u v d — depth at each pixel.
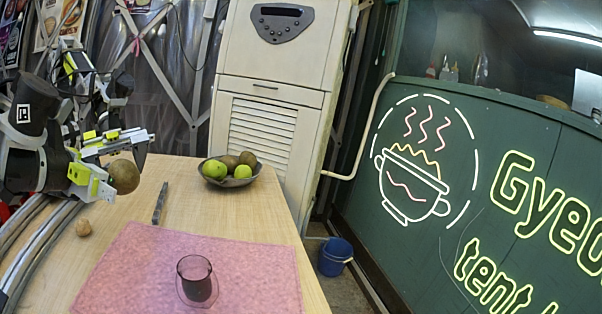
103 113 0.358
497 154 0.639
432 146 0.965
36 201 0.305
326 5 0.837
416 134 1.072
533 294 0.390
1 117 0.063
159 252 0.415
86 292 0.235
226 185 0.699
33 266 0.182
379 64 1.405
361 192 1.521
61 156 0.171
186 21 2.214
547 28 1.064
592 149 0.272
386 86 1.327
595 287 0.167
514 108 0.565
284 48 0.936
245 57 0.986
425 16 1.543
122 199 0.538
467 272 0.686
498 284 0.539
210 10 1.130
